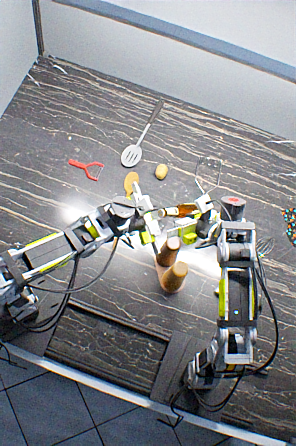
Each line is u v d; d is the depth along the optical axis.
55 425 1.901
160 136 1.777
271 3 1.306
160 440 1.910
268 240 1.628
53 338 1.419
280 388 1.402
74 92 1.833
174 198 1.669
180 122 1.813
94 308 1.454
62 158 1.701
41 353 1.371
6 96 1.738
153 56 1.697
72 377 1.374
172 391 1.344
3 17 1.470
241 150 1.781
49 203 1.619
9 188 1.630
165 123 1.805
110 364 1.399
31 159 1.688
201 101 1.823
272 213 1.675
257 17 1.370
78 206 1.624
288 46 1.421
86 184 1.663
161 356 1.423
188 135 1.790
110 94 1.843
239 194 1.698
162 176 1.668
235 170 1.741
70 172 1.679
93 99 1.825
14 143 1.711
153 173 1.706
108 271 1.532
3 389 1.949
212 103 1.809
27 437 1.866
